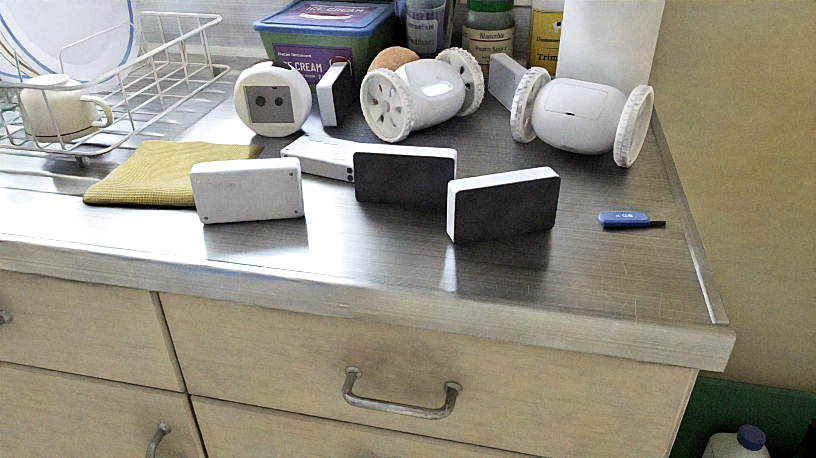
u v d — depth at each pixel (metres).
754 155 0.969
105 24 0.873
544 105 0.657
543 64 0.842
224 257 0.527
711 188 1.014
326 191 0.627
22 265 0.559
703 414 1.218
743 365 1.192
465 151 0.705
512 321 0.464
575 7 0.671
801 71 0.889
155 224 0.575
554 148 0.708
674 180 0.628
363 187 0.594
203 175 0.543
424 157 0.565
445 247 0.535
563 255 0.522
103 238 0.556
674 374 0.483
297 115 0.727
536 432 0.555
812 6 0.842
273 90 0.717
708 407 1.207
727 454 1.128
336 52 0.818
